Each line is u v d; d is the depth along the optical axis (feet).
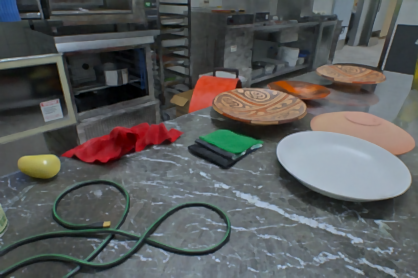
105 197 1.660
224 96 2.932
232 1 11.290
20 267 1.225
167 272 1.219
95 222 1.429
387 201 1.683
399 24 7.435
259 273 1.225
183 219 1.511
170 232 1.426
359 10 24.002
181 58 9.188
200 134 2.446
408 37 7.383
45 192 1.689
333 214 1.571
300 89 3.553
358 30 24.984
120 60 8.354
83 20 6.044
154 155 2.108
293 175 1.708
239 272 1.227
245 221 1.507
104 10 6.891
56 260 1.261
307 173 1.884
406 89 3.839
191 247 1.343
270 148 2.245
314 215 1.561
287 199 1.680
